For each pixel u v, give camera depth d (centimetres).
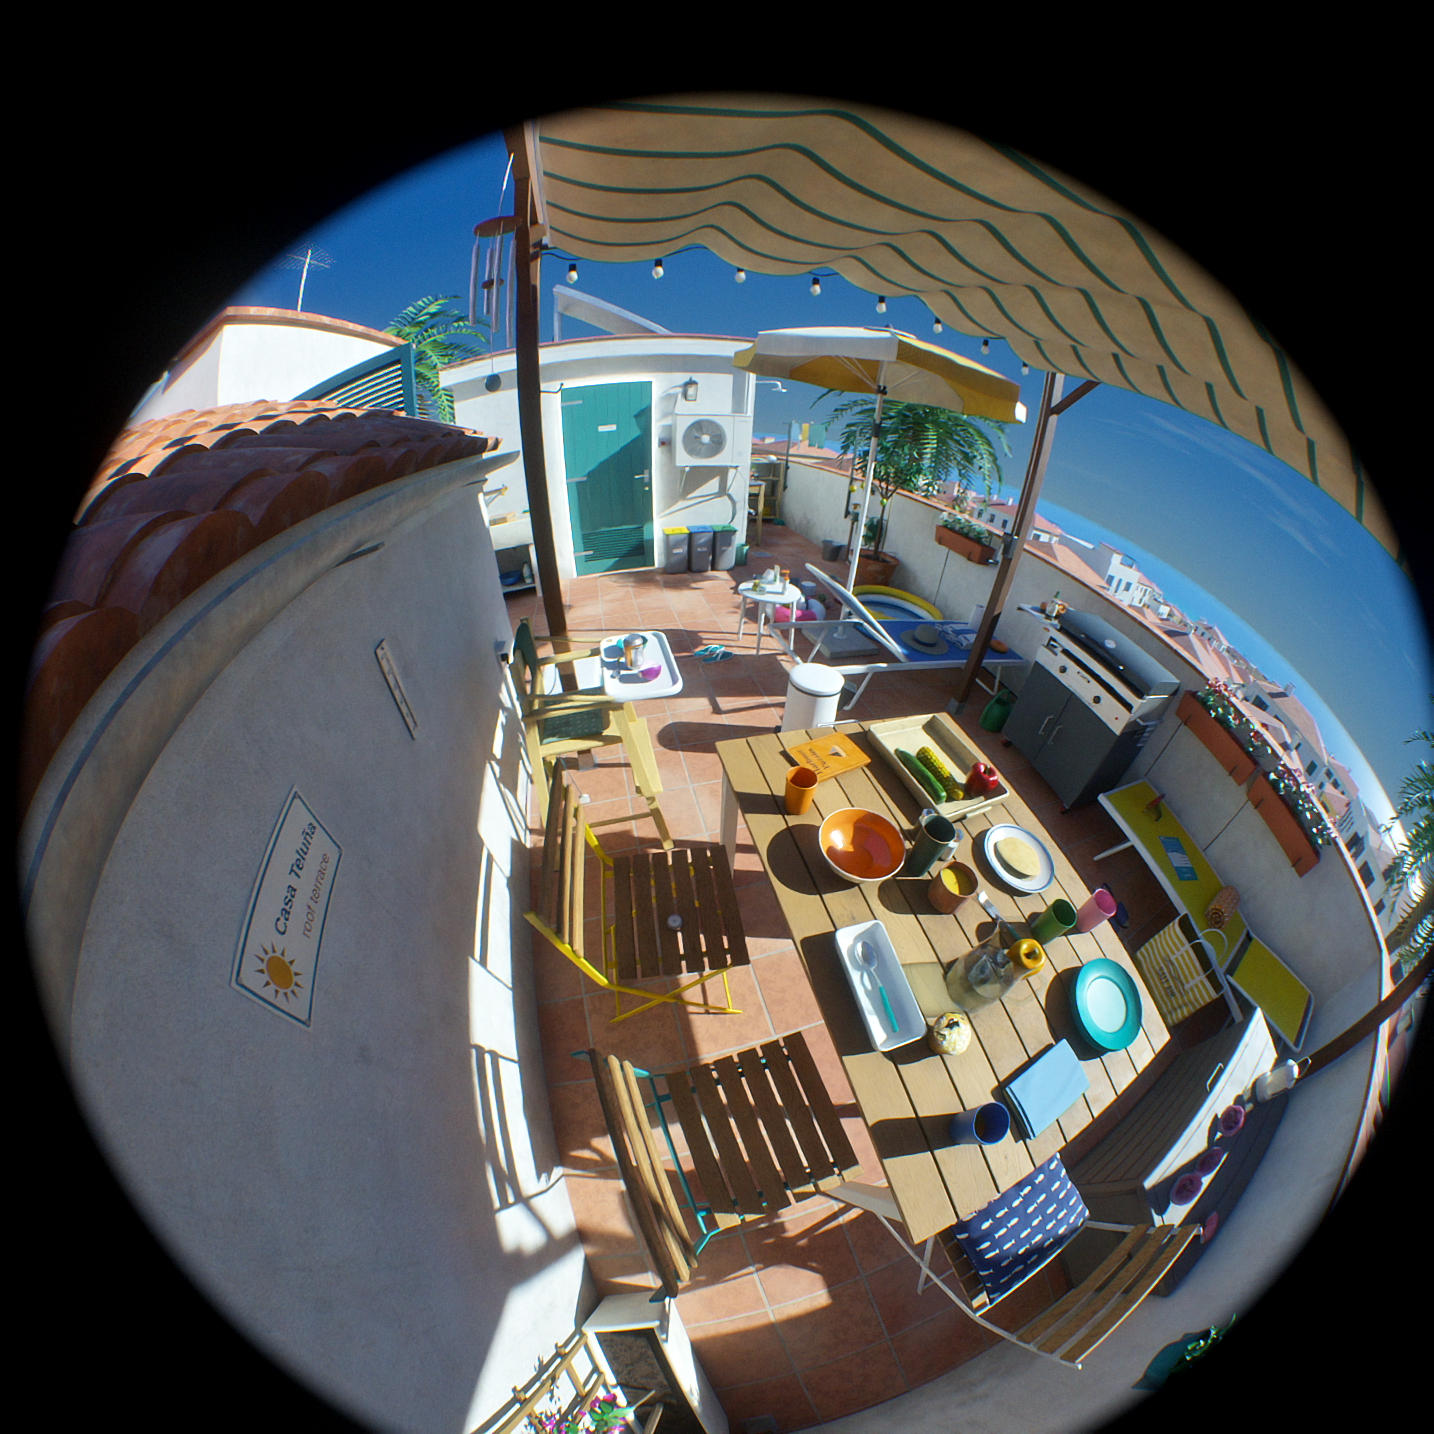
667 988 145.1
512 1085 93.2
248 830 30.8
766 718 247.8
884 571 362.3
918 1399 34.3
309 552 24.8
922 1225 45.4
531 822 190.4
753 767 112.0
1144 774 193.3
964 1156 52.9
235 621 16.5
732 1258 85.1
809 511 514.2
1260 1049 60.9
